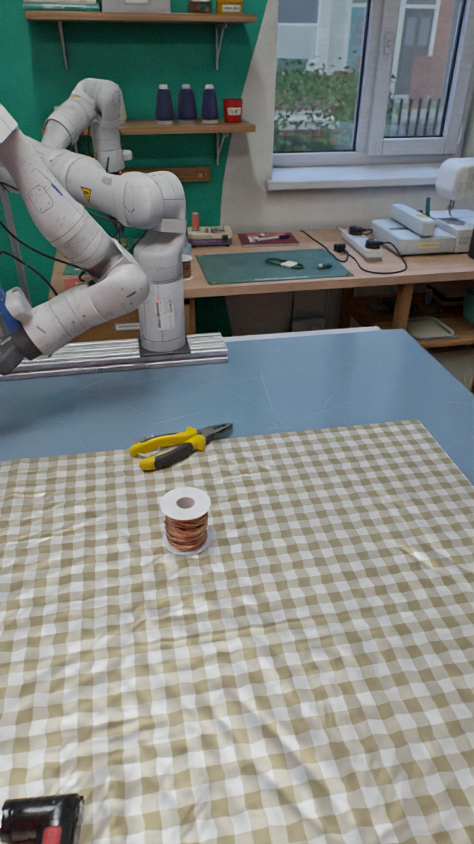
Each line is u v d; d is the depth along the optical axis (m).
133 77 1.997
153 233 1.141
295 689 0.617
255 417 1.067
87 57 1.942
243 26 1.982
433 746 0.568
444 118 2.528
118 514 0.844
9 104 1.969
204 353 1.228
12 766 0.550
